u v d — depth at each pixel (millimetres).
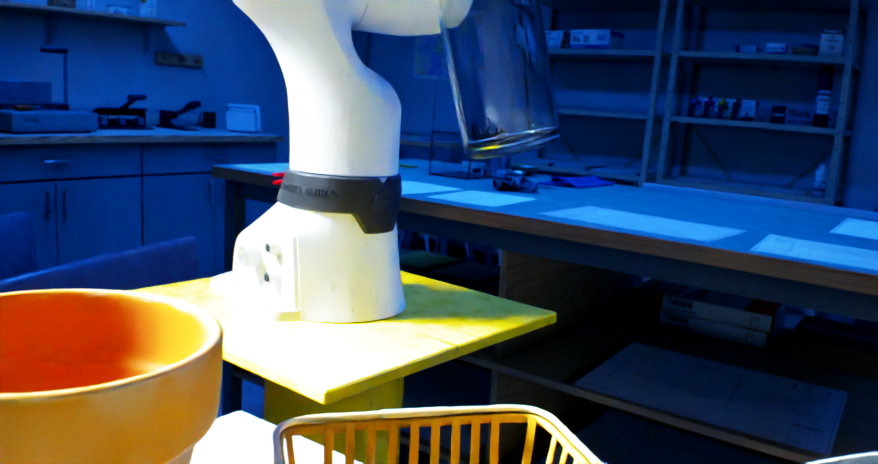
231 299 766
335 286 711
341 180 696
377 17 703
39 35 3766
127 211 3670
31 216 2355
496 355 1953
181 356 355
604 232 1667
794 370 2034
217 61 4718
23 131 3218
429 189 2185
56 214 3373
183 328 353
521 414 377
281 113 5230
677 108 4515
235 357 616
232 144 4131
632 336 2244
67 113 3374
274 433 329
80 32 3950
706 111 4051
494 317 768
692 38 4417
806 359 2103
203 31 4595
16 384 349
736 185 4070
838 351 2050
